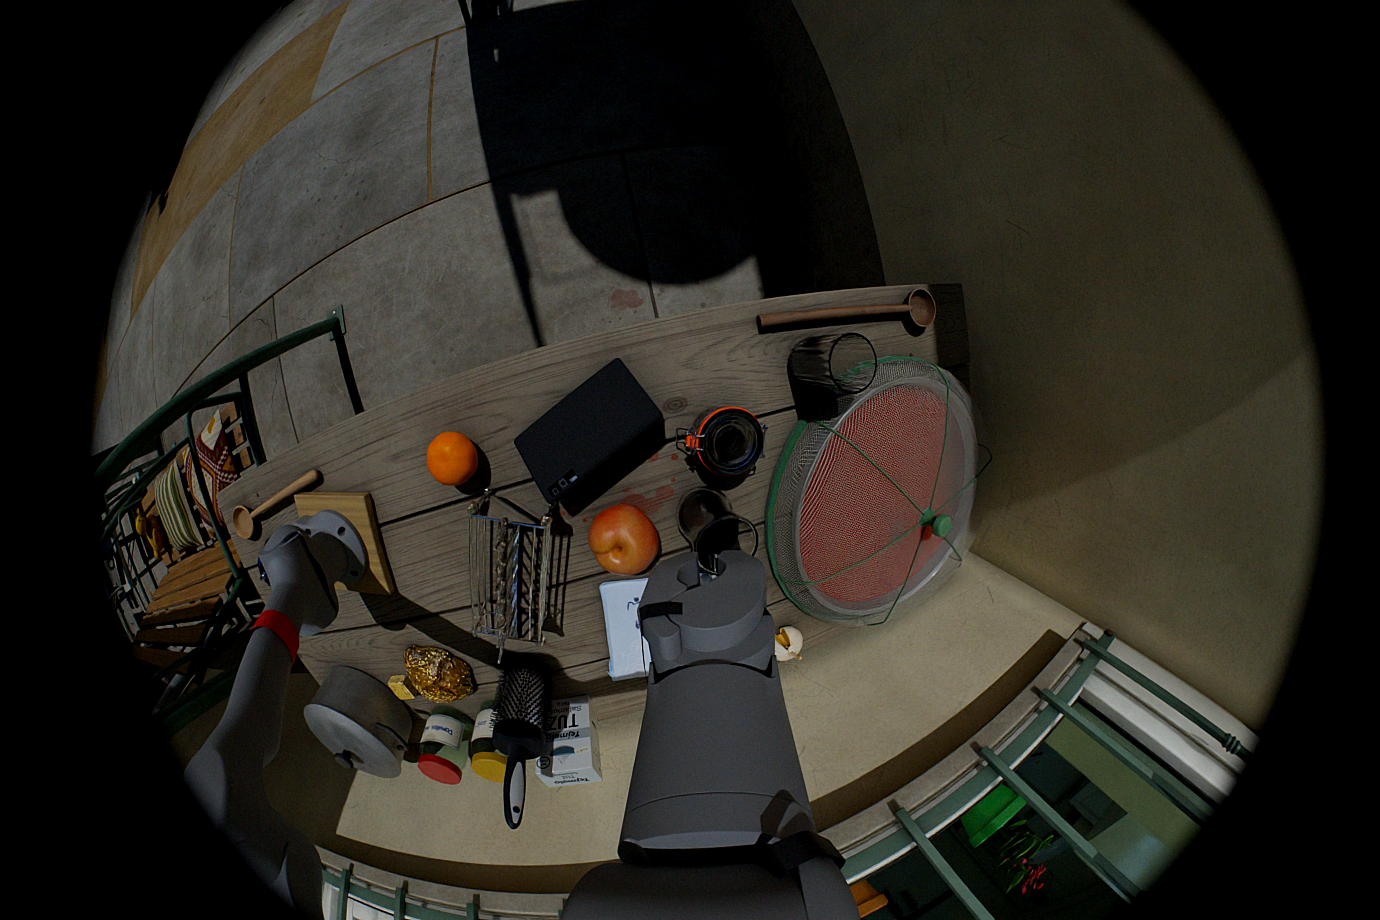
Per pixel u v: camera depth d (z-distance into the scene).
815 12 0.491
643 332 0.405
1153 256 0.202
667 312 1.108
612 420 0.365
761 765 0.091
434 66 0.604
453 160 0.778
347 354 0.827
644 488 0.448
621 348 0.403
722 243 1.097
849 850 0.263
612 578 0.464
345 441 0.325
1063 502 0.476
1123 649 0.312
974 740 0.320
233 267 0.494
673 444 0.446
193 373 0.481
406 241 0.809
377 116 0.599
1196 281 0.144
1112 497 0.371
